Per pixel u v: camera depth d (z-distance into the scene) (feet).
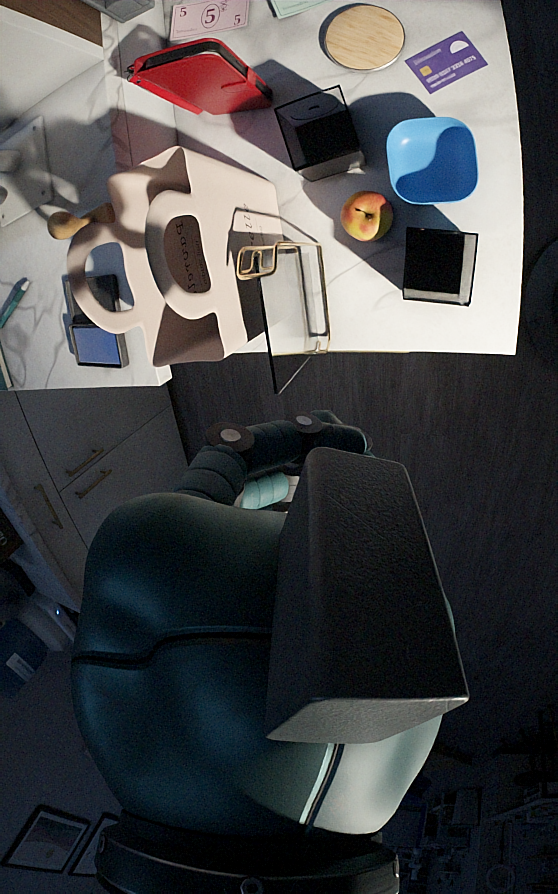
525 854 5.723
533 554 4.584
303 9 0.901
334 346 1.622
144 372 1.454
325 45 0.961
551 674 5.799
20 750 3.604
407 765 0.170
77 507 3.425
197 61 0.749
